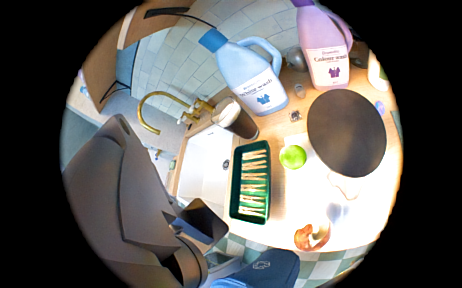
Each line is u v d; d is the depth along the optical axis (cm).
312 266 32.7
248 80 20.0
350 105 10.1
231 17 14.8
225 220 27.8
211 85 47.5
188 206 8.9
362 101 7.6
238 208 26.3
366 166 6.6
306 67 19.8
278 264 40.8
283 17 11.0
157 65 31.9
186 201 56.0
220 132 63.8
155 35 16.3
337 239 7.2
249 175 26.7
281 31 16.9
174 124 77.0
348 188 10.3
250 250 86.3
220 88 49.2
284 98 24.1
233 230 24.6
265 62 16.4
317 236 10.7
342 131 11.4
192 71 38.8
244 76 19.2
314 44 8.5
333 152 12.2
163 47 23.5
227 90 49.4
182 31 18.6
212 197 71.4
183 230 5.3
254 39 12.4
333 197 12.2
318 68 13.3
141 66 29.2
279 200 20.2
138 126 54.1
